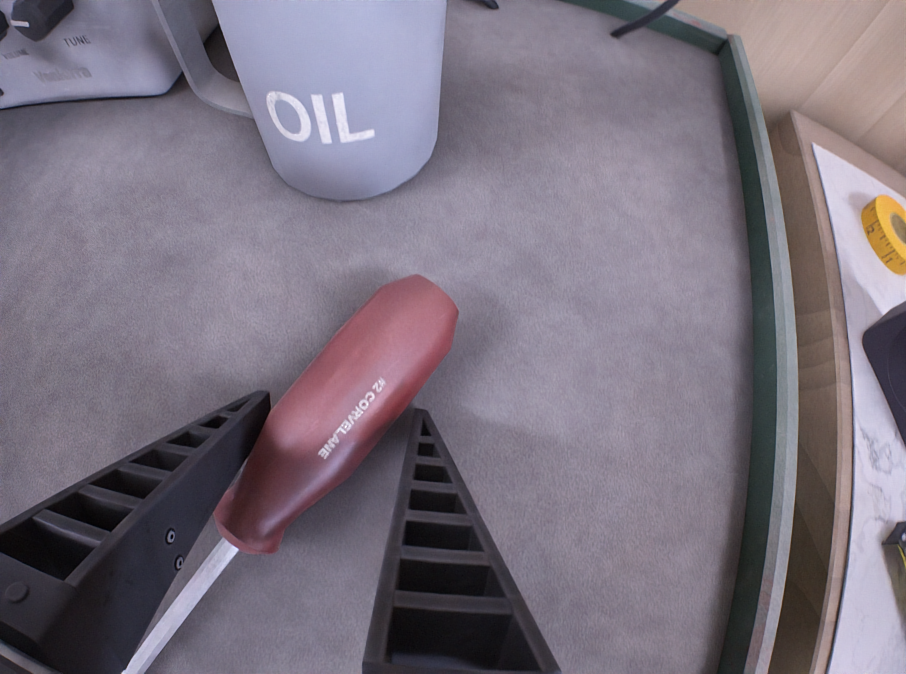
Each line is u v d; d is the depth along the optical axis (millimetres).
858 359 214
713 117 215
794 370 151
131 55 153
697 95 220
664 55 230
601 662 128
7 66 142
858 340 219
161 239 161
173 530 82
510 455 149
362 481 141
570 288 170
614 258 177
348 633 125
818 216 250
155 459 95
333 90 117
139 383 143
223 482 107
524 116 198
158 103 185
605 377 160
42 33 113
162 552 77
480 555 78
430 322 127
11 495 122
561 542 141
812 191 258
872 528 182
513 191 182
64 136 175
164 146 176
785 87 283
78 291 151
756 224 184
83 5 120
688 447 155
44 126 177
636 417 157
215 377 147
